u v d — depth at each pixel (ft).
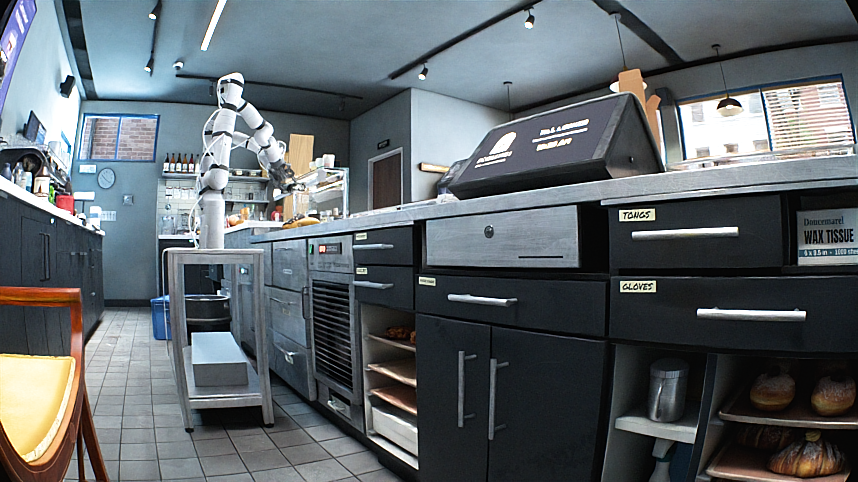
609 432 2.078
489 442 2.756
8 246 3.036
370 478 4.008
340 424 5.382
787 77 10.211
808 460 1.139
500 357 2.688
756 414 1.483
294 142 14.456
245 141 7.427
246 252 5.159
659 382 1.979
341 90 18.033
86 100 14.214
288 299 5.970
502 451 2.632
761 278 1.408
